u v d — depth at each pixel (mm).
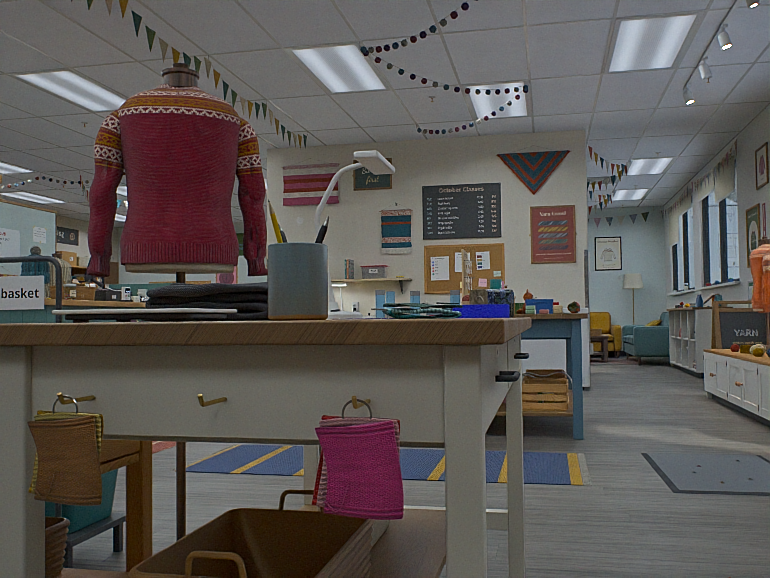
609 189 12202
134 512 1700
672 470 3615
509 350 1600
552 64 6127
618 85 6702
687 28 5371
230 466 3849
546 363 7709
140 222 2151
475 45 5679
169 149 2154
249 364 950
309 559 1467
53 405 940
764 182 7542
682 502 3020
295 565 1472
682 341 9921
